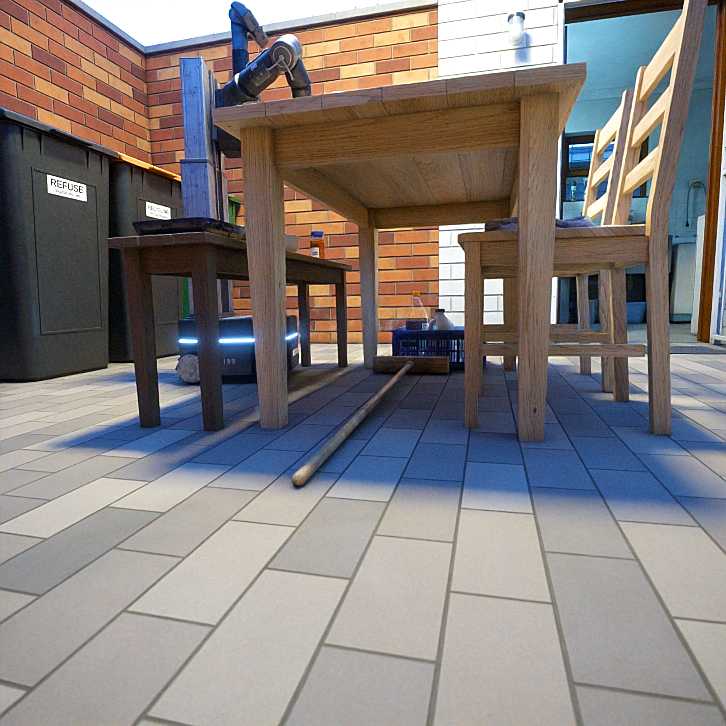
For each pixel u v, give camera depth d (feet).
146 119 11.544
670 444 3.223
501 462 2.953
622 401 4.537
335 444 3.173
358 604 1.602
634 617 1.500
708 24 12.782
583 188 22.138
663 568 1.765
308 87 5.312
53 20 8.972
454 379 5.985
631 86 16.644
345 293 7.173
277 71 5.200
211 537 2.081
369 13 9.970
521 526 2.123
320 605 1.601
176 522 2.229
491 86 2.944
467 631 1.459
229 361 5.885
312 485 2.650
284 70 5.145
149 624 1.517
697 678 1.249
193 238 3.502
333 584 1.719
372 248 6.812
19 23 8.309
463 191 5.810
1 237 6.044
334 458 3.095
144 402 3.926
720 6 8.988
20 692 1.247
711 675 1.257
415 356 6.448
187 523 2.218
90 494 2.575
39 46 8.708
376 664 1.334
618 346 3.454
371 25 10.085
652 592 1.624
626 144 4.292
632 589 1.644
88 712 1.184
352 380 6.067
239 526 2.180
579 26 12.878
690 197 16.866
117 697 1.231
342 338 7.209
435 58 9.870
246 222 3.630
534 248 3.170
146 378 3.888
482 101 3.130
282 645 1.415
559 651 1.365
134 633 1.475
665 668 1.288
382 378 6.172
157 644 1.426
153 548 1.994
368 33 10.122
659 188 3.236
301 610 1.576
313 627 1.492
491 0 9.469
